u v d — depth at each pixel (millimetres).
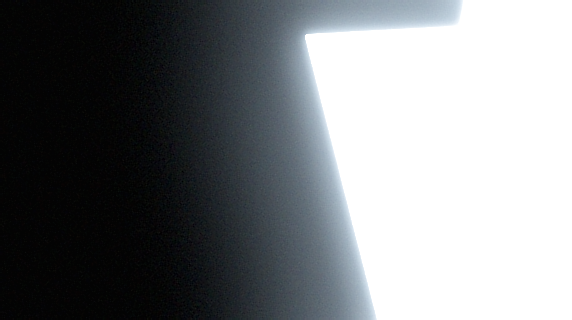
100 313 554
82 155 528
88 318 521
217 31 1709
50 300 442
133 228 686
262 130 1314
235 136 910
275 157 1137
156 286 785
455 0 2653
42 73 450
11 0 404
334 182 1135
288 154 1169
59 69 484
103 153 589
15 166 397
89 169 545
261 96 1669
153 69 837
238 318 757
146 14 811
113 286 598
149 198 772
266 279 837
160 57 889
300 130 1406
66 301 473
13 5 407
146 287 732
